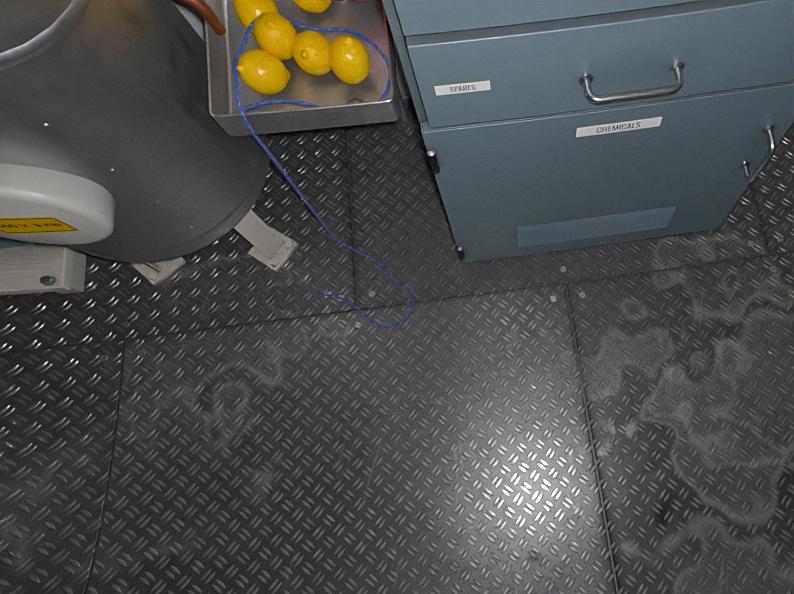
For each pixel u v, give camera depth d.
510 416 1.226
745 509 1.174
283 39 0.880
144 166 0.897
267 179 1.389
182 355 1.263
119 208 0.934
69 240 0.915
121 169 0.879
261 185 1.135
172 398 1.236
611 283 1.316
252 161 1.093
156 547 1.153
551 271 1.325
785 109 0.866
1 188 0.806
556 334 1.280
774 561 1.147
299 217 1.361
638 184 1.011
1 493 1.188
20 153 0.806
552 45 0.672
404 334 1.279
